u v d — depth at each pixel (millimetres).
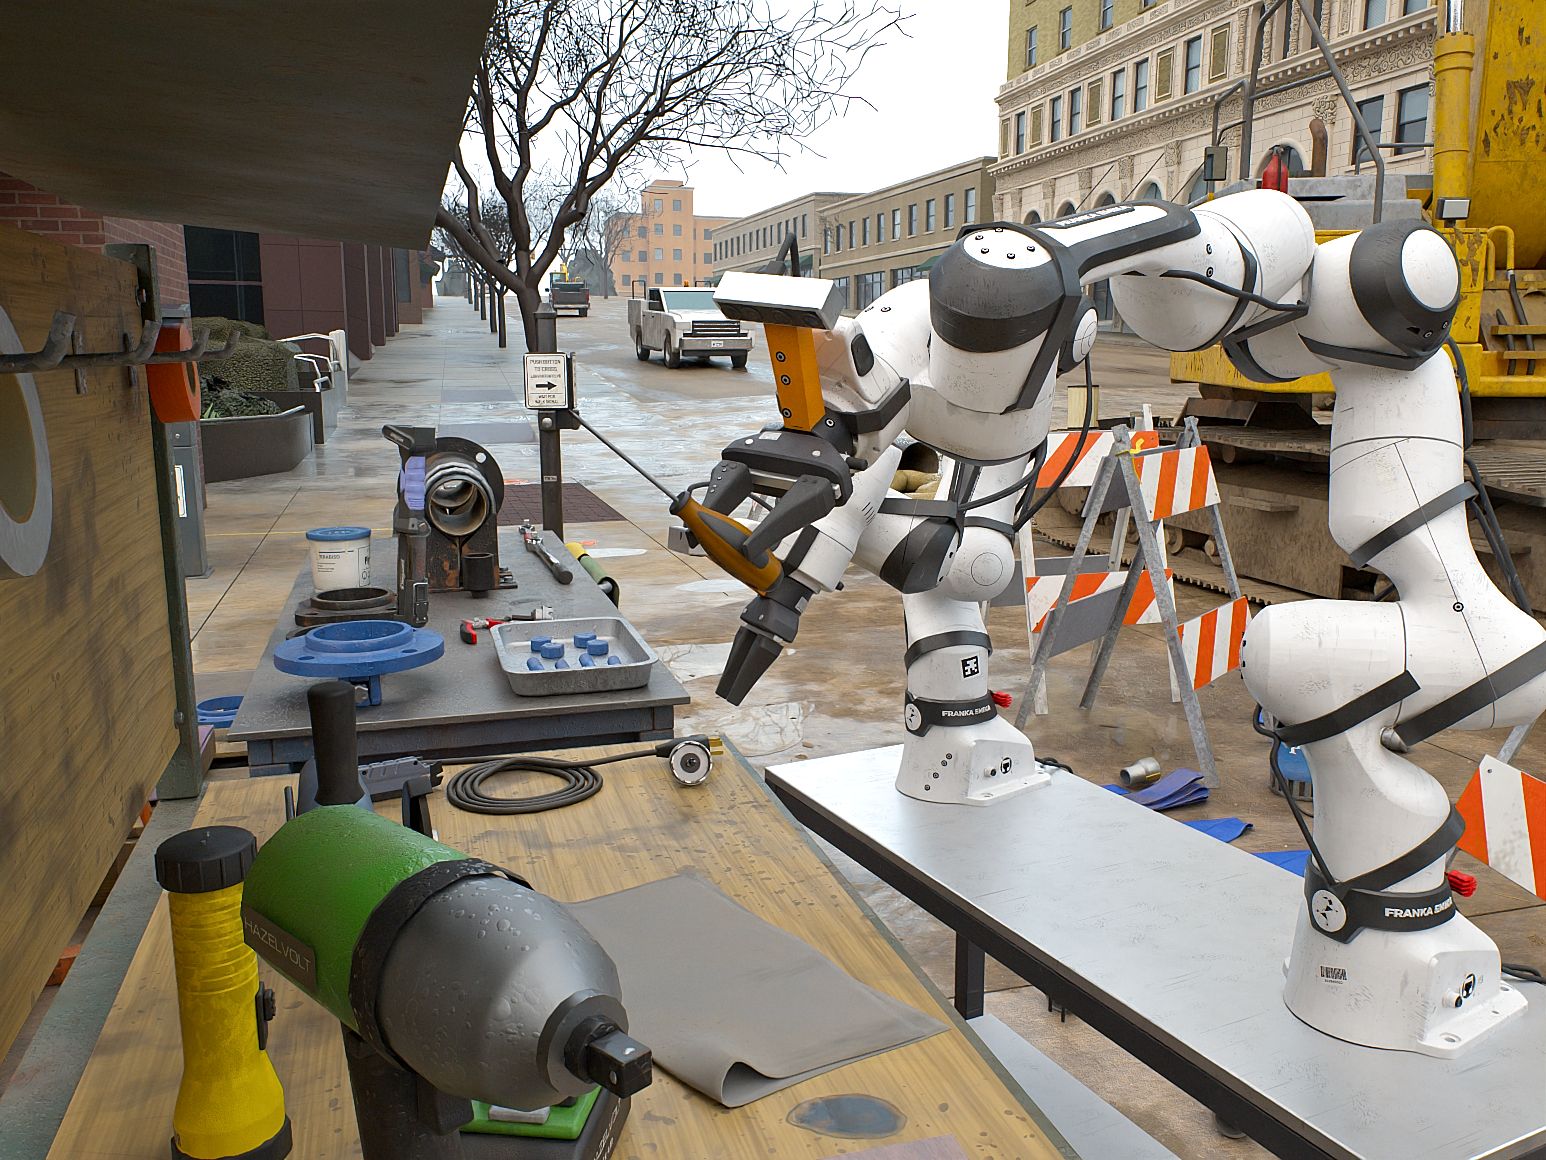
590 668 1772
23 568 586
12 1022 746
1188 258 998
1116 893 1453
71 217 7567
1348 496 1145
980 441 966
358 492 12003
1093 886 1472
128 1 414
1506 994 1205
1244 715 4654
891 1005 900
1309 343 1136
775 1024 873
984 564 1627
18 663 795
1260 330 1113
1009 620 6276
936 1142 744
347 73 495
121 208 1165
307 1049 850
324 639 1837
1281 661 1121
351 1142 750
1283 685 1124
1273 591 6590
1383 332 1084
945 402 963
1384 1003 1130
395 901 457
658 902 1065
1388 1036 1129
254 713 1704
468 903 447
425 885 458
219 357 1188
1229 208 1069
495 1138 676
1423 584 1105
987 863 1539
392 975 440
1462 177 6507
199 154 761
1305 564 6420
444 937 435
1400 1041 1127
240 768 3704
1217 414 9345
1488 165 6730
